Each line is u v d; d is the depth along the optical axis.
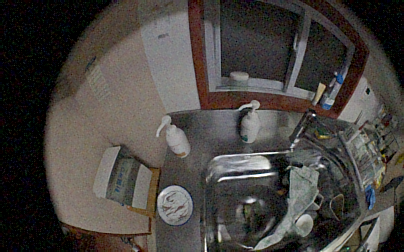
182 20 0.120
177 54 0.204
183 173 0.330
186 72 0.257
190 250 0.192
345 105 0.312
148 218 0.796
